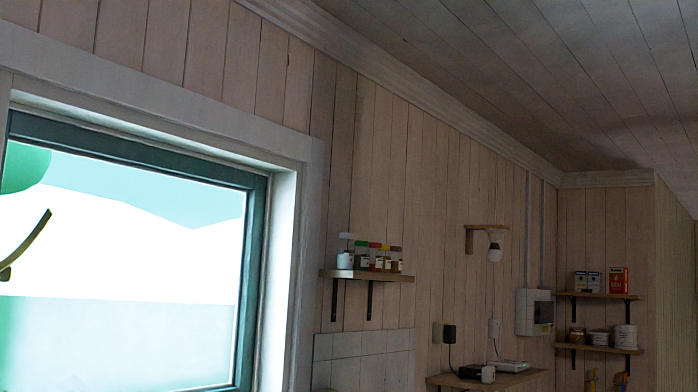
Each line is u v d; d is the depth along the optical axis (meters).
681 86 2.104
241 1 1.459
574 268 3.622
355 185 1.866
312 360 1.656
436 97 2.271
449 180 2.435
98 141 1.244
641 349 3.349
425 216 2.253
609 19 1.629
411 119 2.181
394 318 2.043
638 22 1.637
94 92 1.123
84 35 1.125
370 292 1.912
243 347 1.574
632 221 3.493
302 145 1.632
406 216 2.130
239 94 1.458
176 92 1.281
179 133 1.304
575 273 3.533
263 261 1.631
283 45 1.600
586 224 3.621
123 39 1.194
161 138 1.323
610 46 1.802
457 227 2.489
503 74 2.085
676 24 1.636
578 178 3.651
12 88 1.013
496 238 2.483
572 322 3.581
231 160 1.528
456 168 2.497
